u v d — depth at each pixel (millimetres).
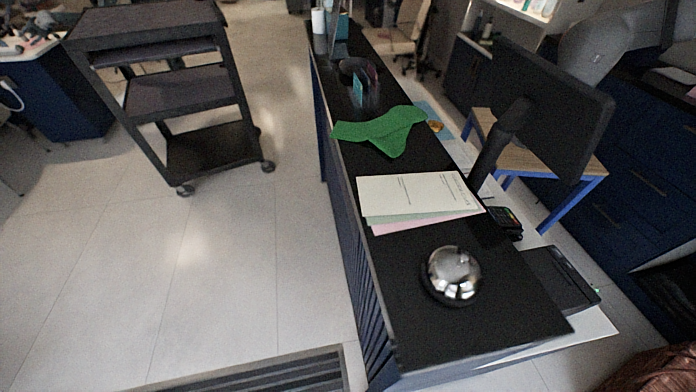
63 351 1249
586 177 998
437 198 474
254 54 3675
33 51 1774
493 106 604
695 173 1076
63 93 1946
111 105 1304
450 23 3034
